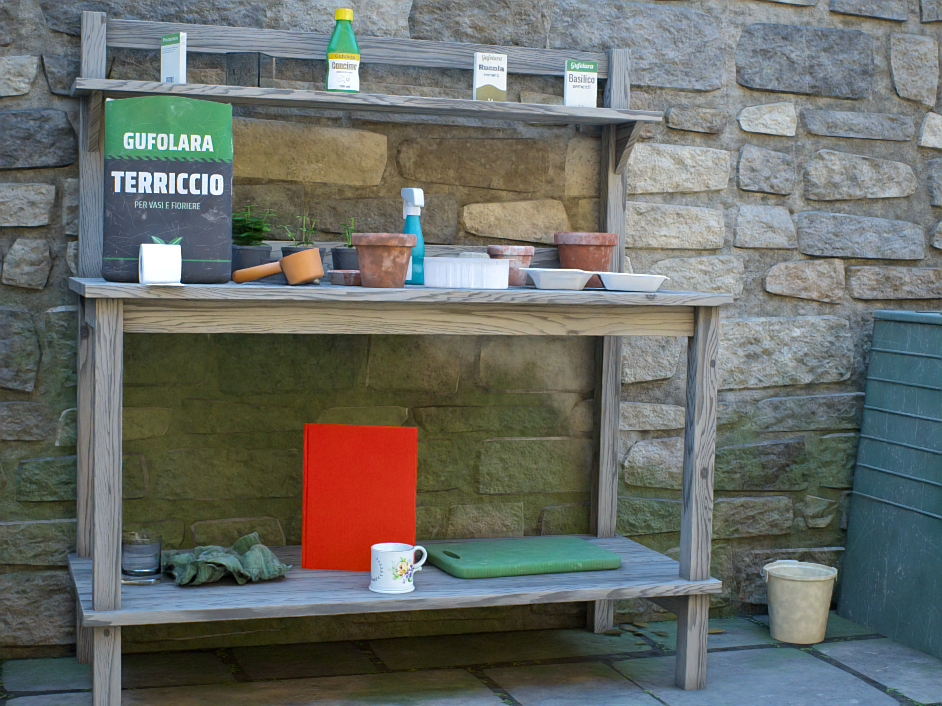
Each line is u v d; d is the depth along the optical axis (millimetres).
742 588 3769
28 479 3185
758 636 3568
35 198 3145
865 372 3849
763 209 3715
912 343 3567
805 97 3734
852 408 3835
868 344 3838
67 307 3192
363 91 3362
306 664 3234
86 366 3143
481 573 3062
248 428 3336
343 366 3393
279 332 2795
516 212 3495
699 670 3112
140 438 3264
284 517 3384
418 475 3471
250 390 3330
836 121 3758
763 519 3769
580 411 3587
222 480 3324
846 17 3756
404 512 3090
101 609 2706
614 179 3499
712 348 3066
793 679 3204
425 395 3470
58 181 3171
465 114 3339
